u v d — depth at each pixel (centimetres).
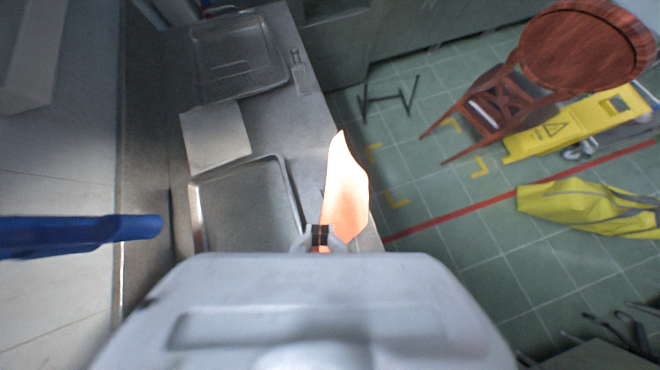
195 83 48.7
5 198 21.4
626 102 85.3
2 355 18.2
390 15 117.2
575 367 83.2
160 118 47.1
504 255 118.2
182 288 8.7
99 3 42.4
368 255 11.8
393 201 130.2
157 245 35.5
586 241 119.7
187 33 54.1
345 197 38.4
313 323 7.8
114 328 26.3
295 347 5.9
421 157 139.8
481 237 121.8
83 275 25.5
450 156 139.6
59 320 22.3
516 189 130.9
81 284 25.0
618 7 44.0
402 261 11.5
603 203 95.8
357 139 145.6
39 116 26.5
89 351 23.8
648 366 75.2
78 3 37.6
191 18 65.7
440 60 168.3
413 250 120.2
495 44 172.8
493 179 133.5
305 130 46.8
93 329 24.8
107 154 33.5
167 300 8.1
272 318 7.9
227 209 40.7
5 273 19.8
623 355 81.5
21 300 20.2
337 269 10.5
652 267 114.4
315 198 41.5
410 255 12.1
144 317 7.4
